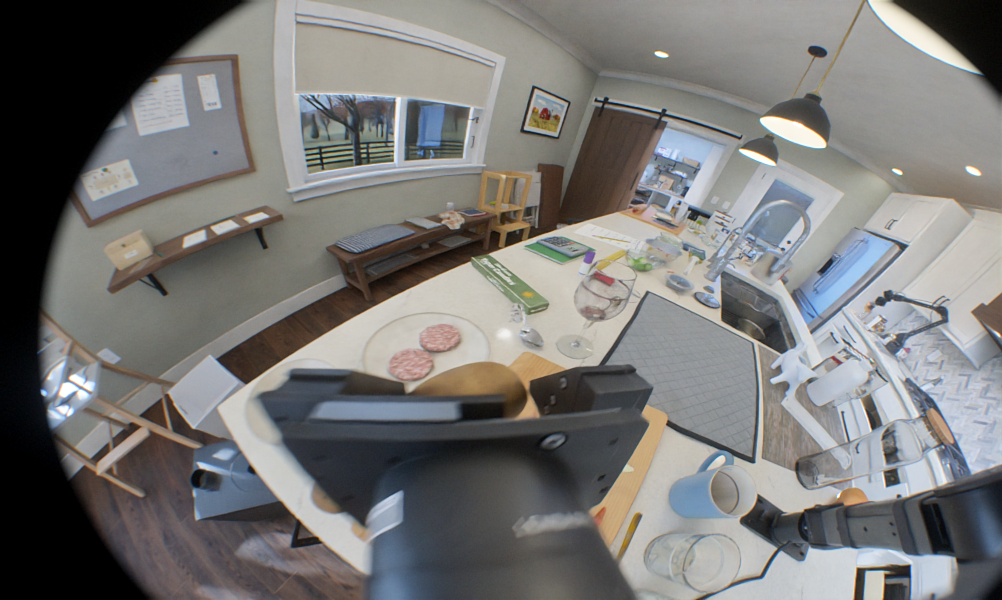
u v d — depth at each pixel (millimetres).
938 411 751
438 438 54
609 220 1293
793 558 236
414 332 433
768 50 629
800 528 234
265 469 194
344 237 1404
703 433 409
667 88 1837
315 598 362
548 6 673
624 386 97
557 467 66
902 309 1396
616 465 83
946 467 449
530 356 431
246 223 628
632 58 1406
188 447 512
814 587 186
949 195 807
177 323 606
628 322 599
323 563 491
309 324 1315
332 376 70
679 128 2176
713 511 233
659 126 2219
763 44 589
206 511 280
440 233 1829
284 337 1183
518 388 169
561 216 3726
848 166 1552
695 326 669
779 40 487
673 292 799
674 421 418
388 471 54
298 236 1094
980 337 562
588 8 664
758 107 1578
